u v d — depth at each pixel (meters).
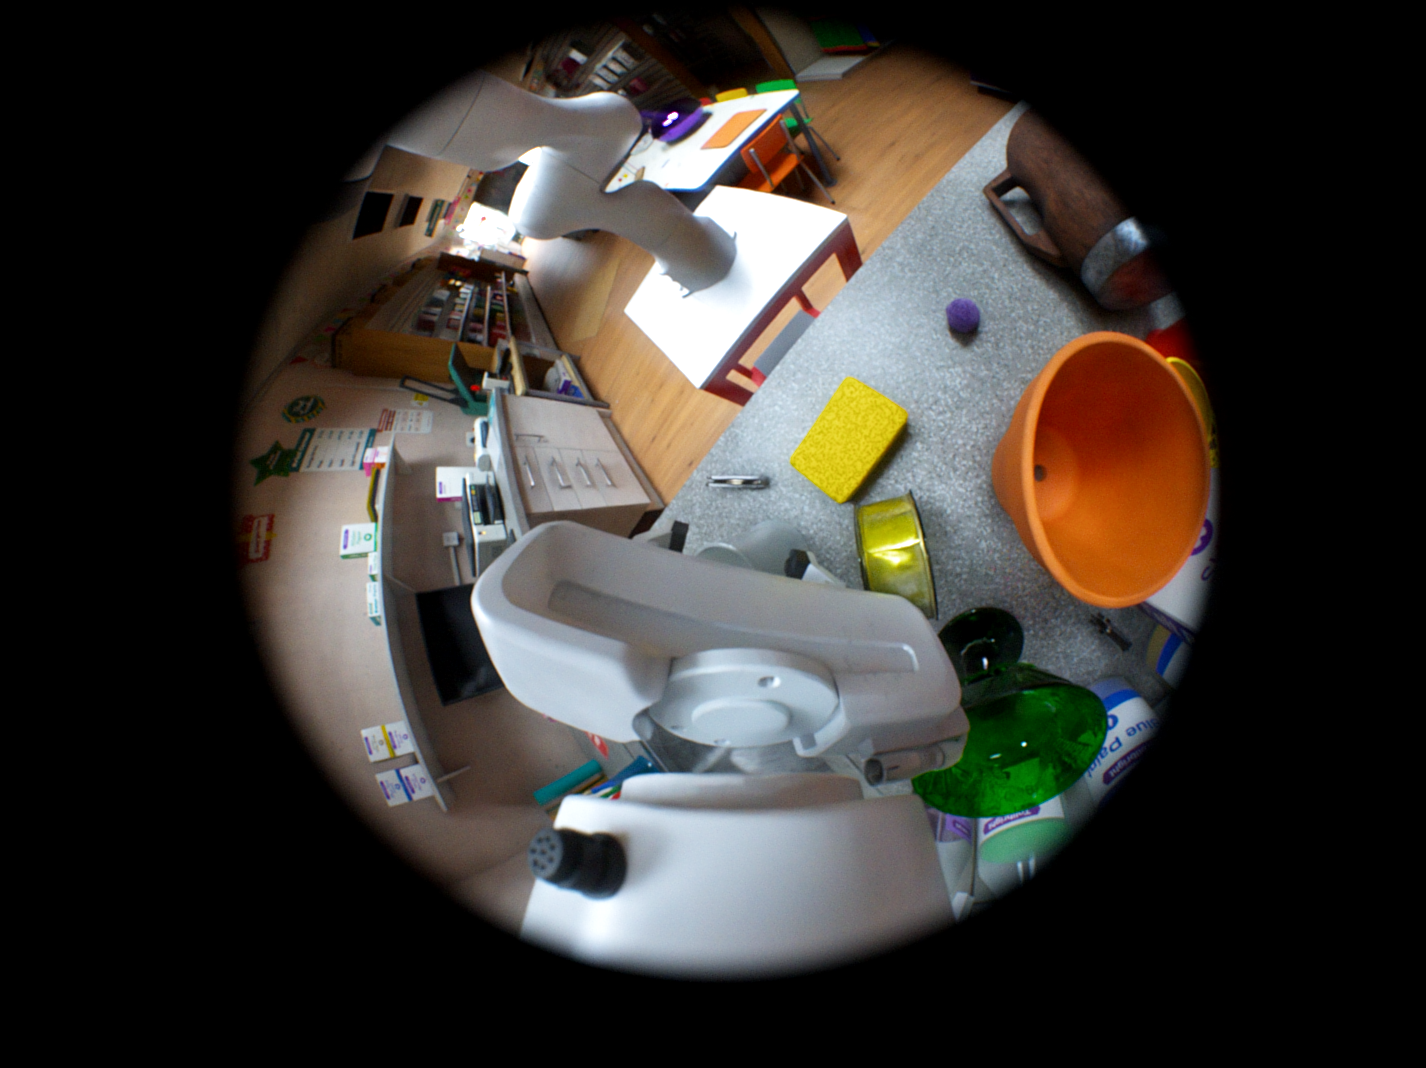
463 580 1.015
